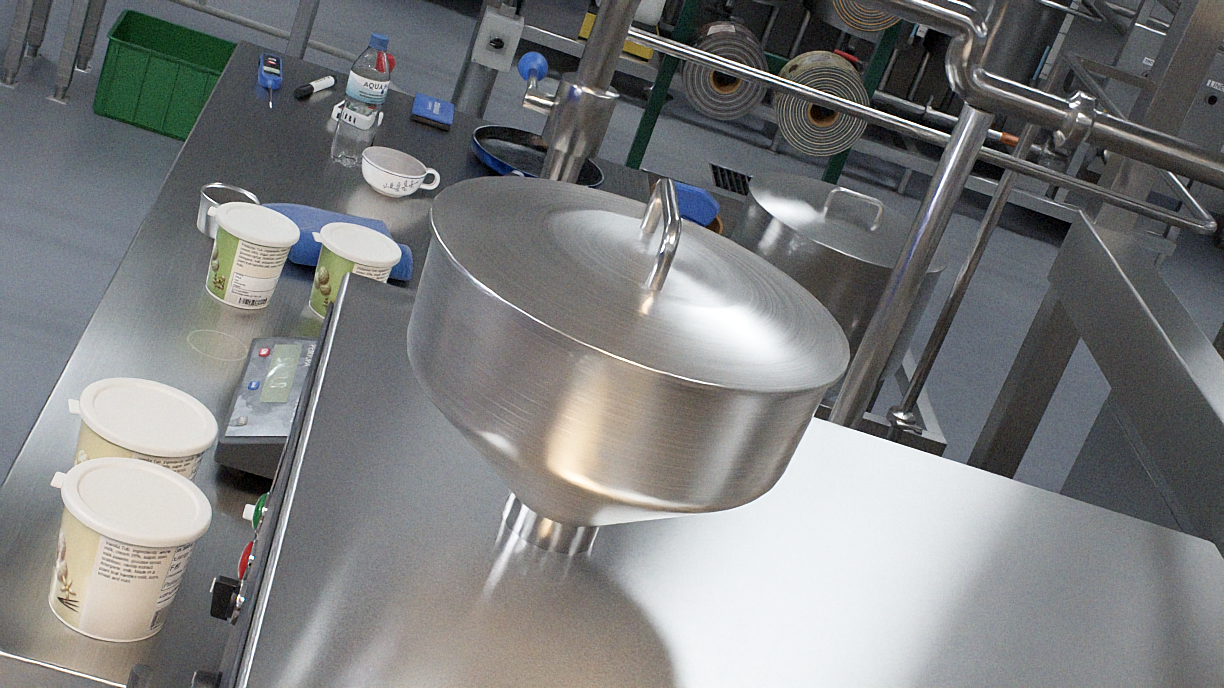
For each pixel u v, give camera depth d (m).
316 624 1.057
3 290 4.292
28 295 4.311
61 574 1.795
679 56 2.157
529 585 1.168
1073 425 5.818
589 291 1.098
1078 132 2.112
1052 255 7.344
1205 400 2.457
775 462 1.141
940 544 1.413
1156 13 8.033
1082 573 1.452
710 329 1.109
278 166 2.987
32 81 5.422
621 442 1.080
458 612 1.115
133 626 1.805
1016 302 6.685
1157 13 8.033
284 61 3.433
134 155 5.206
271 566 1.095
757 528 1.336
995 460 3.170
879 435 3.266
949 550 1.409
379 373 1.349
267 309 2.535
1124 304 2.784
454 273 1.106
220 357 2.374
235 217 2.498
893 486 1.475
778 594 1.263
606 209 1.221
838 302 3.235
